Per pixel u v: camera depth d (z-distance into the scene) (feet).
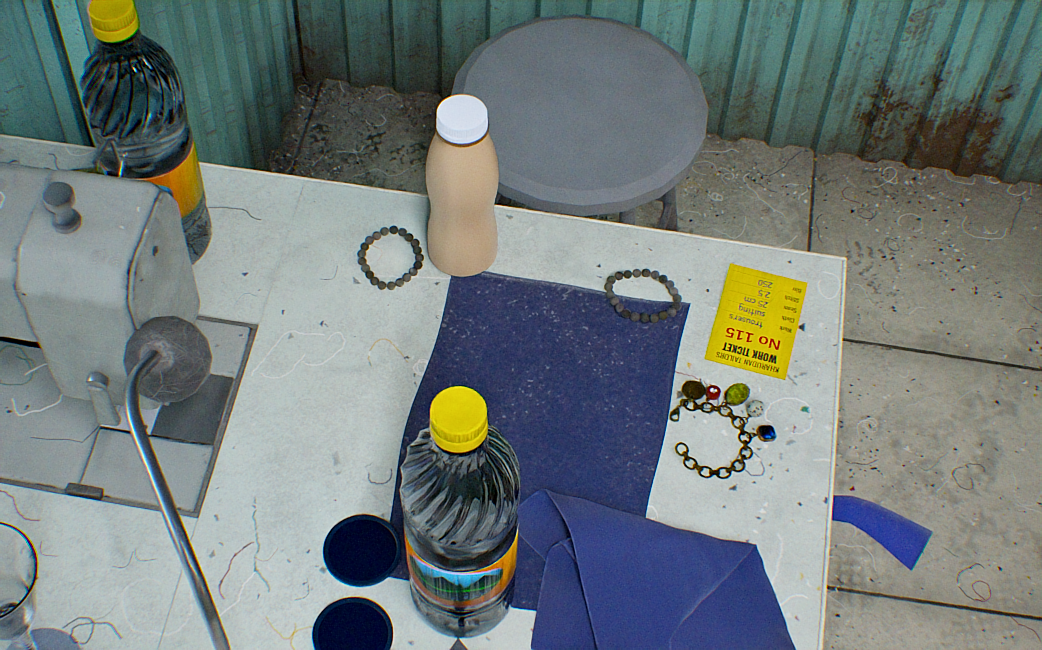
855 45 7.260
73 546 3.840
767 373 4.196
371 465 4.001
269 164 7.694
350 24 7.715
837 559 6.628
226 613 3.753
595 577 3.771
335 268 4.356
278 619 3.749
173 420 4.052
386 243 4.411
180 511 3.912
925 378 7.172
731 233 7.624
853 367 7.195
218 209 4.464
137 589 3.780
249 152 7.396
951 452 6.948
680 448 4.057
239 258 4.366
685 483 3.998
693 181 7.806
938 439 6.985
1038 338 7.321
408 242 4.416
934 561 6.633
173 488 3.939
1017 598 6.540
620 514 3.855
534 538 3.887
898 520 6.734
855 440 6.970
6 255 3.388
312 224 4.443
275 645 3.710
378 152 7.853
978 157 7.762
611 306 4.305
